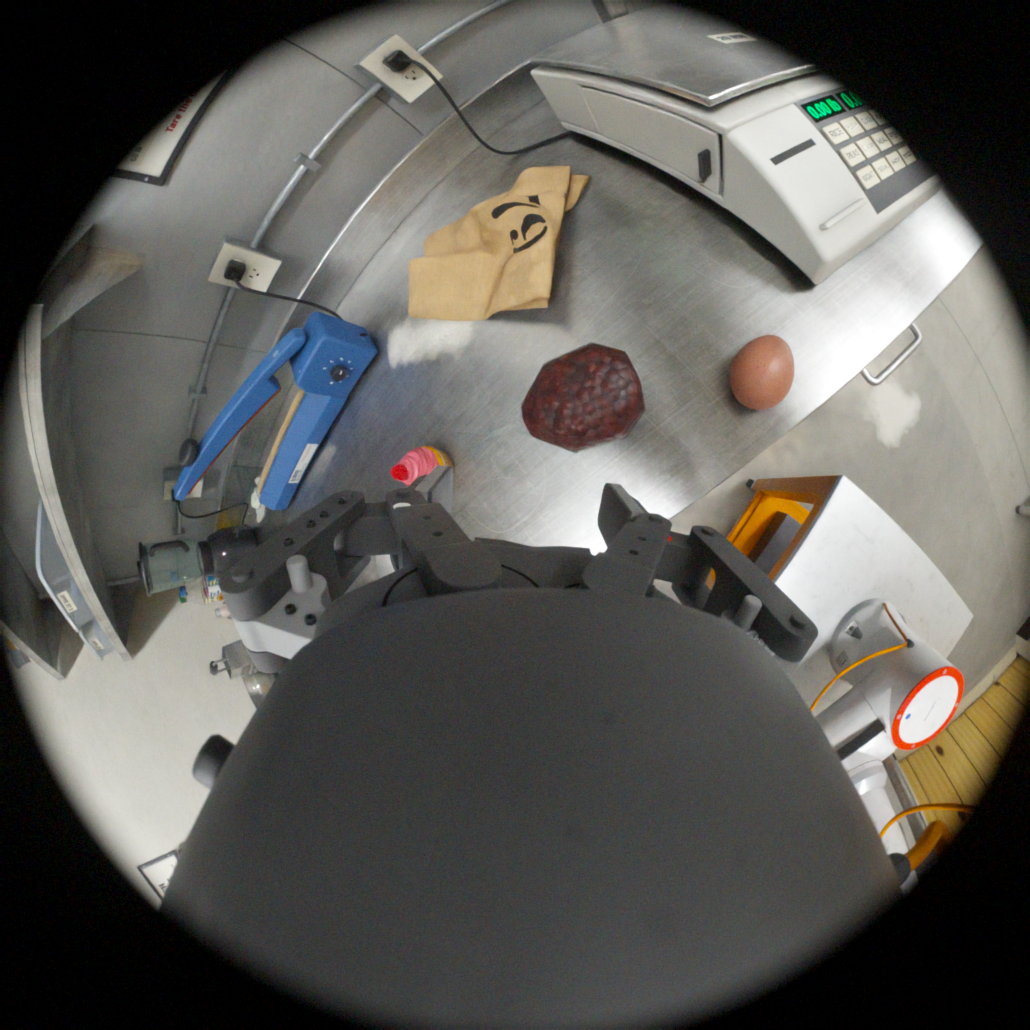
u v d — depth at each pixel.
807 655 0.388
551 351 0.354
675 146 0.185
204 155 0.130
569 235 0.323
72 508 0.259
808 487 0.465
